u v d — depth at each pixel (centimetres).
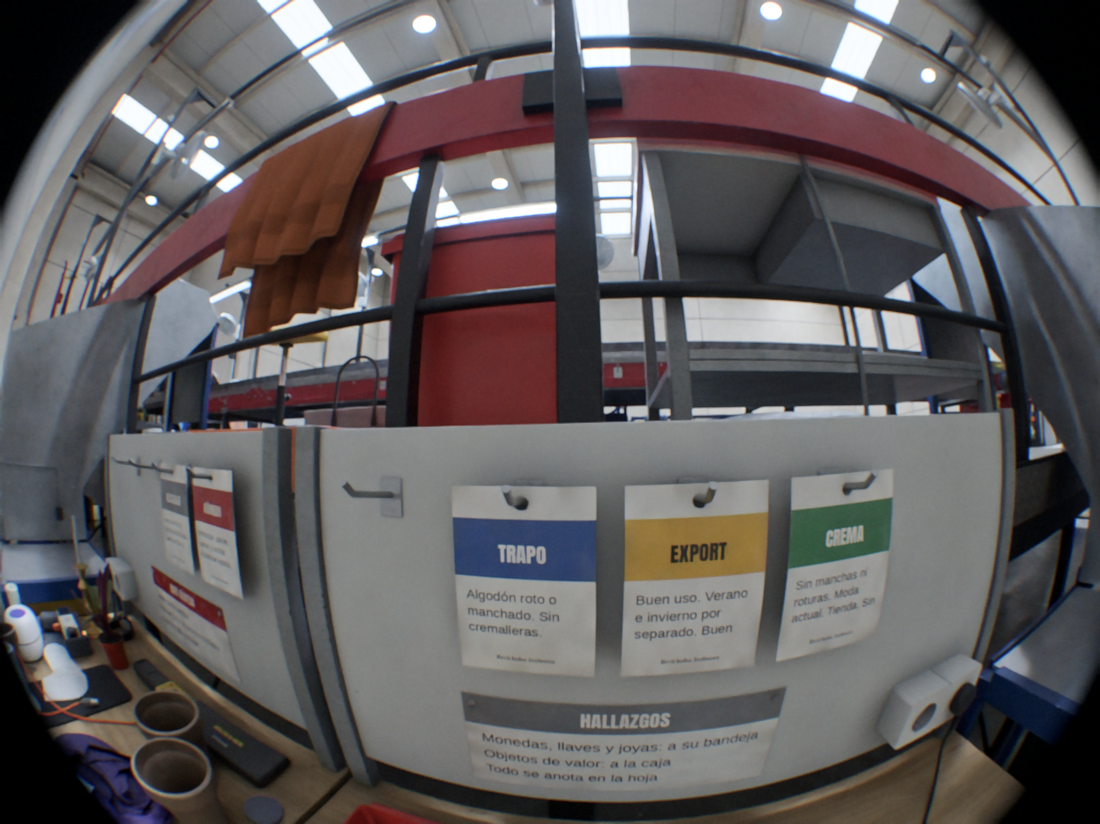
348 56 488.3
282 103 551.7
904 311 46.7
